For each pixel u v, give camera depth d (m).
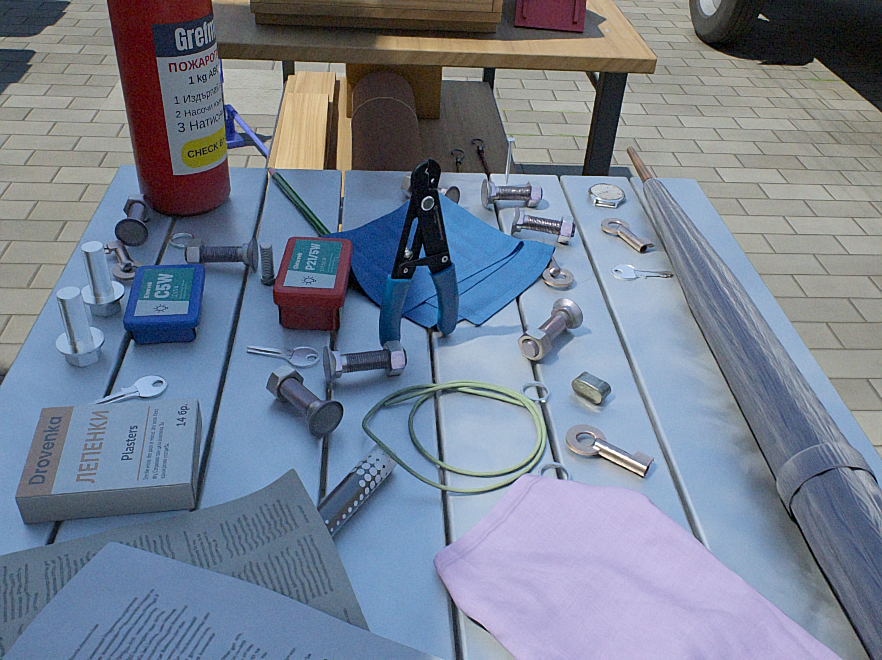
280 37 0.999
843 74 3.340
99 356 0.600
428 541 0.487
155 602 0.427
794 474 0.498
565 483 0.511
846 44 3.665
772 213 2.349
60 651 0.400
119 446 0.503
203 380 0.588
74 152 2.399
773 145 2.732
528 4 1.085
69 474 0.483
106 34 3.212
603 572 0.466
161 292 0.629
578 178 0.878
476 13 1.014
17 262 1.935
